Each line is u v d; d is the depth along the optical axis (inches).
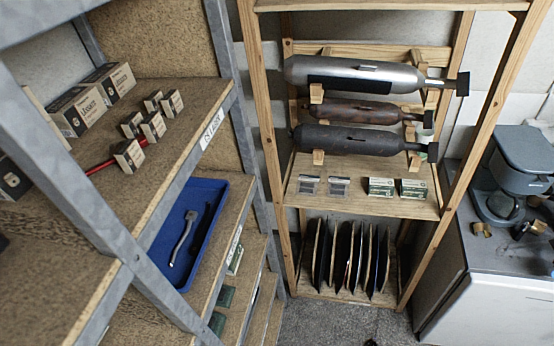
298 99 53.70
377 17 42.28
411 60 41.70
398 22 42.02
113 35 30.52
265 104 35.42
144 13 28.07
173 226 34.87
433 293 53.89
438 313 52.10
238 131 35.46
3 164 19.25
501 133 40.93
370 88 34.03
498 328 48.60
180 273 30.21
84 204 13.52
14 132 10.17
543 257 38.98
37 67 27.11
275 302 69.25
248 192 38.11
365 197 47.17
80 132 25.84
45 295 14.64
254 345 49.29
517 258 39.37
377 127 55.63
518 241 41.22
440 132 53.05
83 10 12.54
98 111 27.76
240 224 35.58
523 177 36.29
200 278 29.77
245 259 46.59
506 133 40.82
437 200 46.34
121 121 26.91
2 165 19.20
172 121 25.81
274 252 54.37
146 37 29.92
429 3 24.18
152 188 19.90
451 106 49.03
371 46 44.11
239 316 39.95
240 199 37.18
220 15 26.18
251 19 28.67
